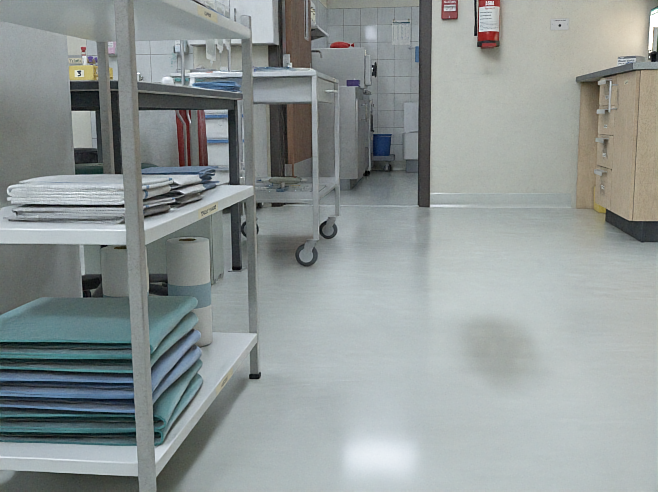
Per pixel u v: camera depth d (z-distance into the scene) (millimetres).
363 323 2523
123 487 1421
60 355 1284
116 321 1356
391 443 1600
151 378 1291
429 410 1776
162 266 3096
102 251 1725
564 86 5424
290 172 5924
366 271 3360
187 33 1735
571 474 1455
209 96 2738
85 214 1251
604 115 4607
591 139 5405
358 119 6937
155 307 1462
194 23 1550
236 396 1876
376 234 4398
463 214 5237
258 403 1829
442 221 4905
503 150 5542
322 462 1515
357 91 7048
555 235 4299
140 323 1181
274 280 3195
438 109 5552
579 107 5434
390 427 1681
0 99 1615
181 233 3069
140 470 1220
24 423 1327
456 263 3521
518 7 5378
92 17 1442
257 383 1966
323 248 3952
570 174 5513
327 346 2275
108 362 1300
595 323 2496
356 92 6950
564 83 5421
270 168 5766
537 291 2952
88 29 1637
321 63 7960
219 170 5334
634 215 4022
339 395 1876
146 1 1249
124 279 1719
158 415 1304
